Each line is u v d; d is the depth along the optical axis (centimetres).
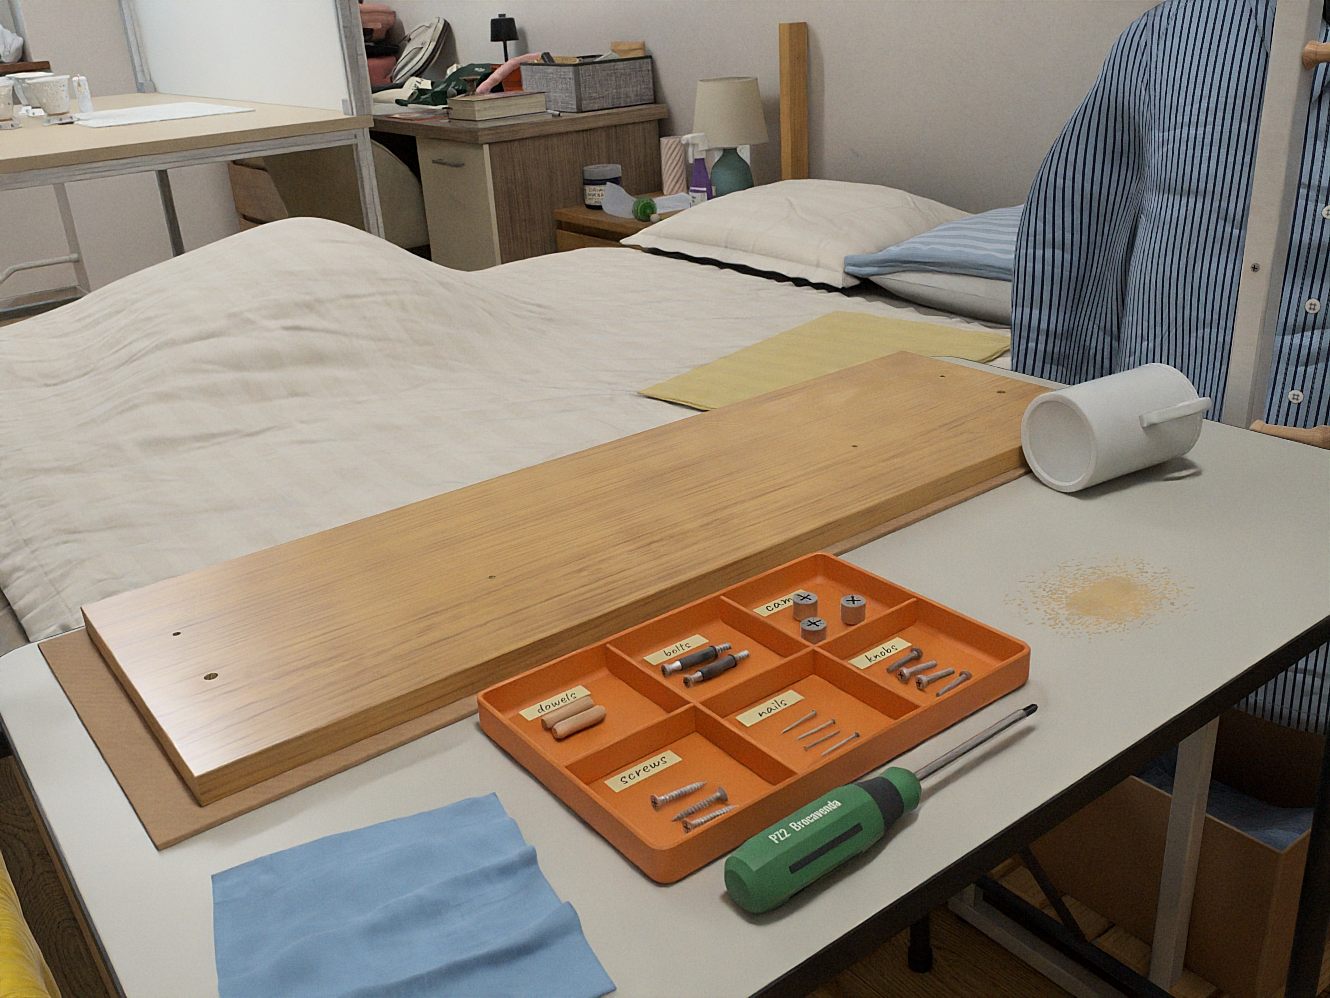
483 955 47.5
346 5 270.4
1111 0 226.2
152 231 502.4
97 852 56.5
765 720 62.6
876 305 207.4
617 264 245.4
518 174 319.2
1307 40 89.2
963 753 56.9
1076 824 134.2
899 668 66.4
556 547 79.1
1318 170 100.8
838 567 75.1
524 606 71.8
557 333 194.1
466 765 61.1
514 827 55.5
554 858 54.1
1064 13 234.7
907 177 278.1
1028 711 59.9
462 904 51.3
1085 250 125.5
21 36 464.1
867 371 109.5
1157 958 125.5
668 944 48.9
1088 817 132.5
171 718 62.7
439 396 171.1
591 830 55.8
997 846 53.9
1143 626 69.6
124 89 481.0
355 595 74.5
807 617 71.5
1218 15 105.1
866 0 273.2
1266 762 146.5
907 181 278.5
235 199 512.8
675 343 189.5
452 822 56.6
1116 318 125.4
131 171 253.5
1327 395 104.4
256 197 490.5
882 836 53.0
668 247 261.6
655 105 338.3
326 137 276.2
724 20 312.7
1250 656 65.9
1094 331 128.4
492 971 47.8
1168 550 78.1
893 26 269.1
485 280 227.7
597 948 48.9
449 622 70.5
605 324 201.4
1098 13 229.0
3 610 126.6
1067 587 74.2
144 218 499.1
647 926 49.9
